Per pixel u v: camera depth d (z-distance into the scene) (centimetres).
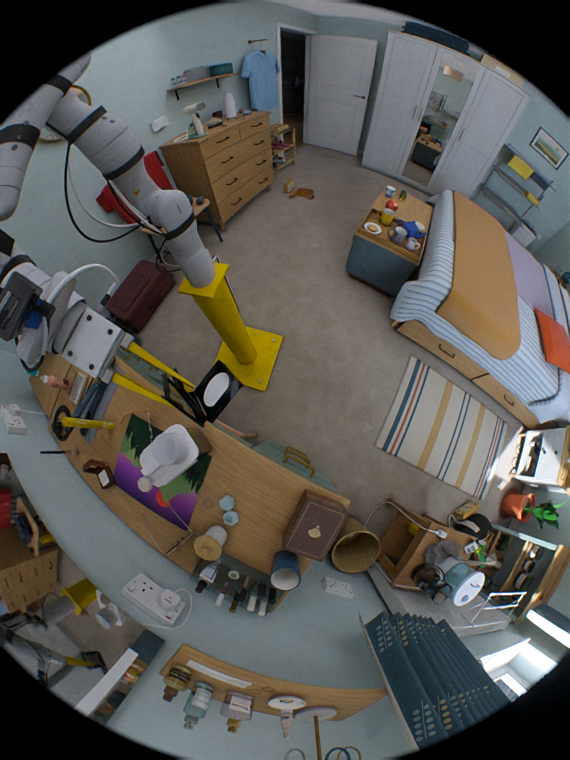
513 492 114.7
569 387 68.5
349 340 143.1
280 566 41.7
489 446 125.1
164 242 40.4
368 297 150.2
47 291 10.4
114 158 16.1
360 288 151.9
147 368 92.0
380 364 139.6
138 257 139.3
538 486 92.3
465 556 67.2
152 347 144.4
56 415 58.0
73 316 15.2
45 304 10.0
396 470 125.3
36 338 10.6
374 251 117.5
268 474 55.1
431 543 70.7
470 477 121.1
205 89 59.4
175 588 40.2
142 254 141.2
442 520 116.0
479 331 85.7
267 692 12.4
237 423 132.9
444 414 131.4
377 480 124.4
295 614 49.5
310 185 183.2
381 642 27.8
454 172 132.8
